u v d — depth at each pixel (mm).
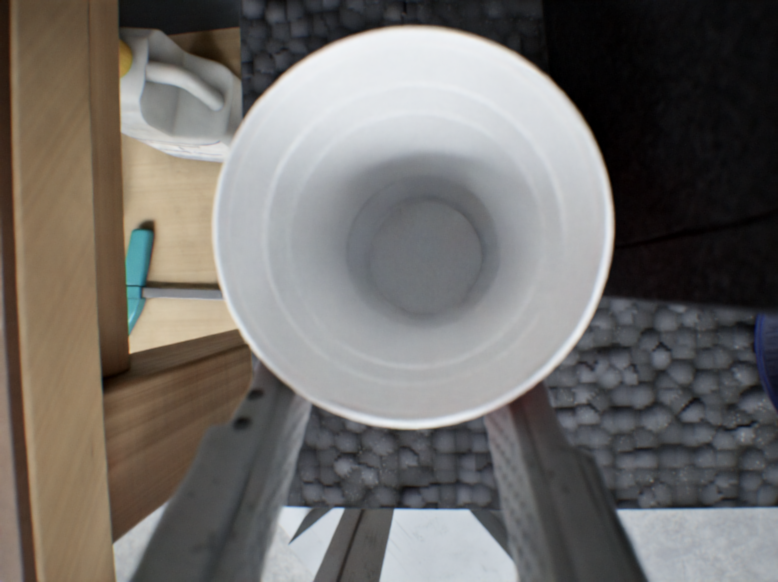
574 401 199
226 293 99
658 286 114
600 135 144
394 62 103
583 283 96
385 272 205
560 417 200
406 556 765
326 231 153
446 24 201
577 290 97
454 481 205
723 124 82
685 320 194
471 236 201
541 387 107
